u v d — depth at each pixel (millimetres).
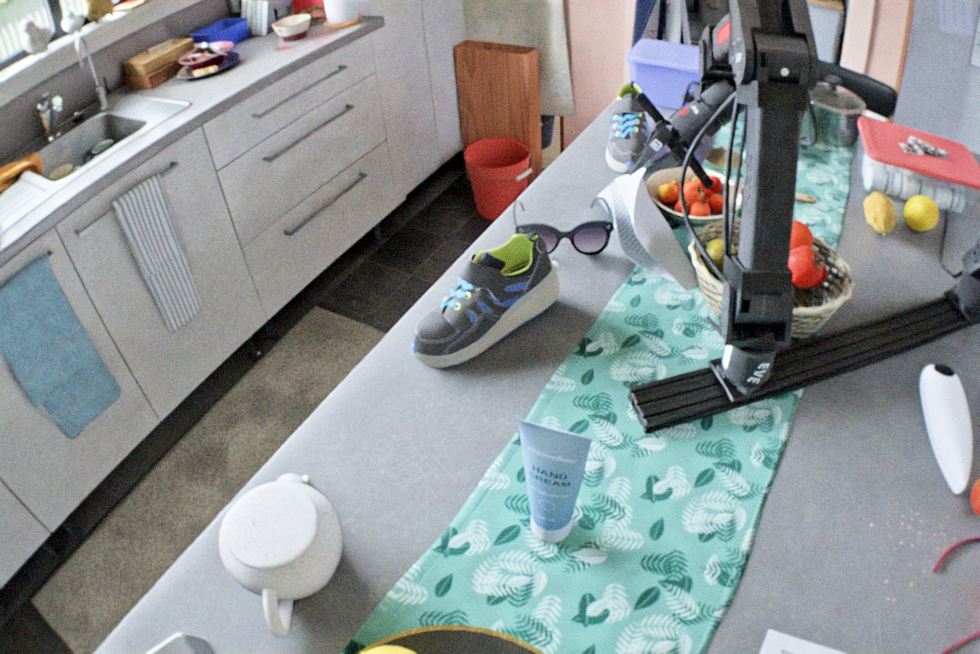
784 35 569
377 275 2474
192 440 1897
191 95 1672
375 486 691
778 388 711
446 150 2777
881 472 621
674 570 579
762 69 566
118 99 1775
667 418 702
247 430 1919
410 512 663
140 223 1462
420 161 2632
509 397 776
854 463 638
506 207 2638
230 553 550
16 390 1275
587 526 630
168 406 1761
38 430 1355
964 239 934
